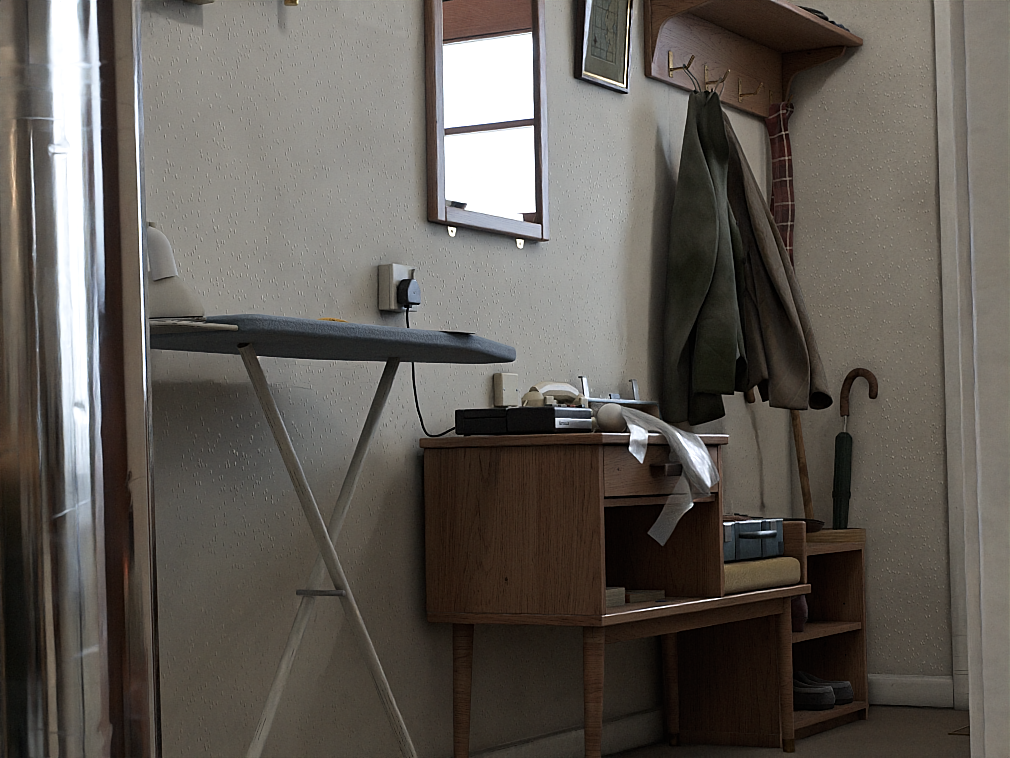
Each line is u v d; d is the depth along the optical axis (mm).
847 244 5561
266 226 3578
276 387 3586
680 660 4813
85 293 213
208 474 3412
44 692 212
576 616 3781
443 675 4026
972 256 735
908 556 5451
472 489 3898
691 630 4802
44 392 211
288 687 3582
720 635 4766
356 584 3777
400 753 3882
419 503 3974
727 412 5266
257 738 3192
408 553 3933
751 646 4727
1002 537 725
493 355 3596
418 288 3890
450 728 4041
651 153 4934
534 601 3825
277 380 3589
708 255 4845
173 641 3317
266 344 3162
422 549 3977
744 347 4951
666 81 4987
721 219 4895
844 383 5504
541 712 4361
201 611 3382
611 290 4722
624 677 4704
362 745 3773
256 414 3533
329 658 3693
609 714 4632
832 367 5571
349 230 3801
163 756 3284
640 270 4858
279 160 3619
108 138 215
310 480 3663
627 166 4819
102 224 214
